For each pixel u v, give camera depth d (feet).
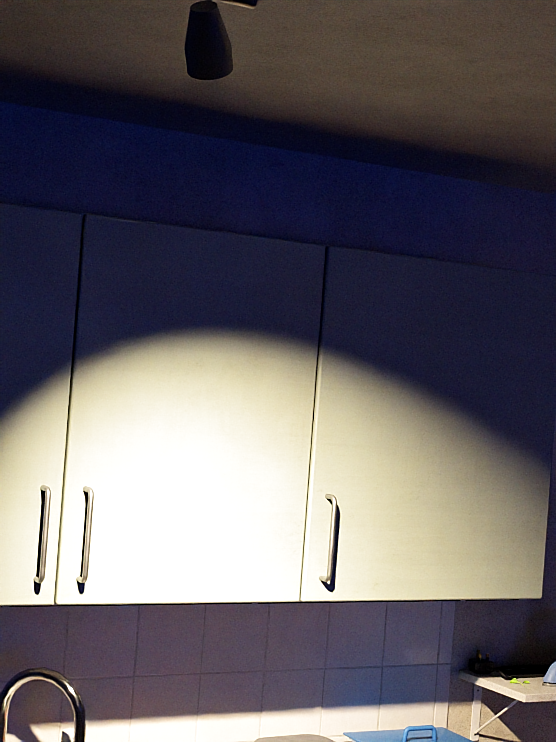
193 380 8.326
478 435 9.359
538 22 6.036
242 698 9.712
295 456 8.681
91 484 8.032
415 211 10.313
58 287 7.900
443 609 10.519
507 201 10.721
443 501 9.237
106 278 8.039
